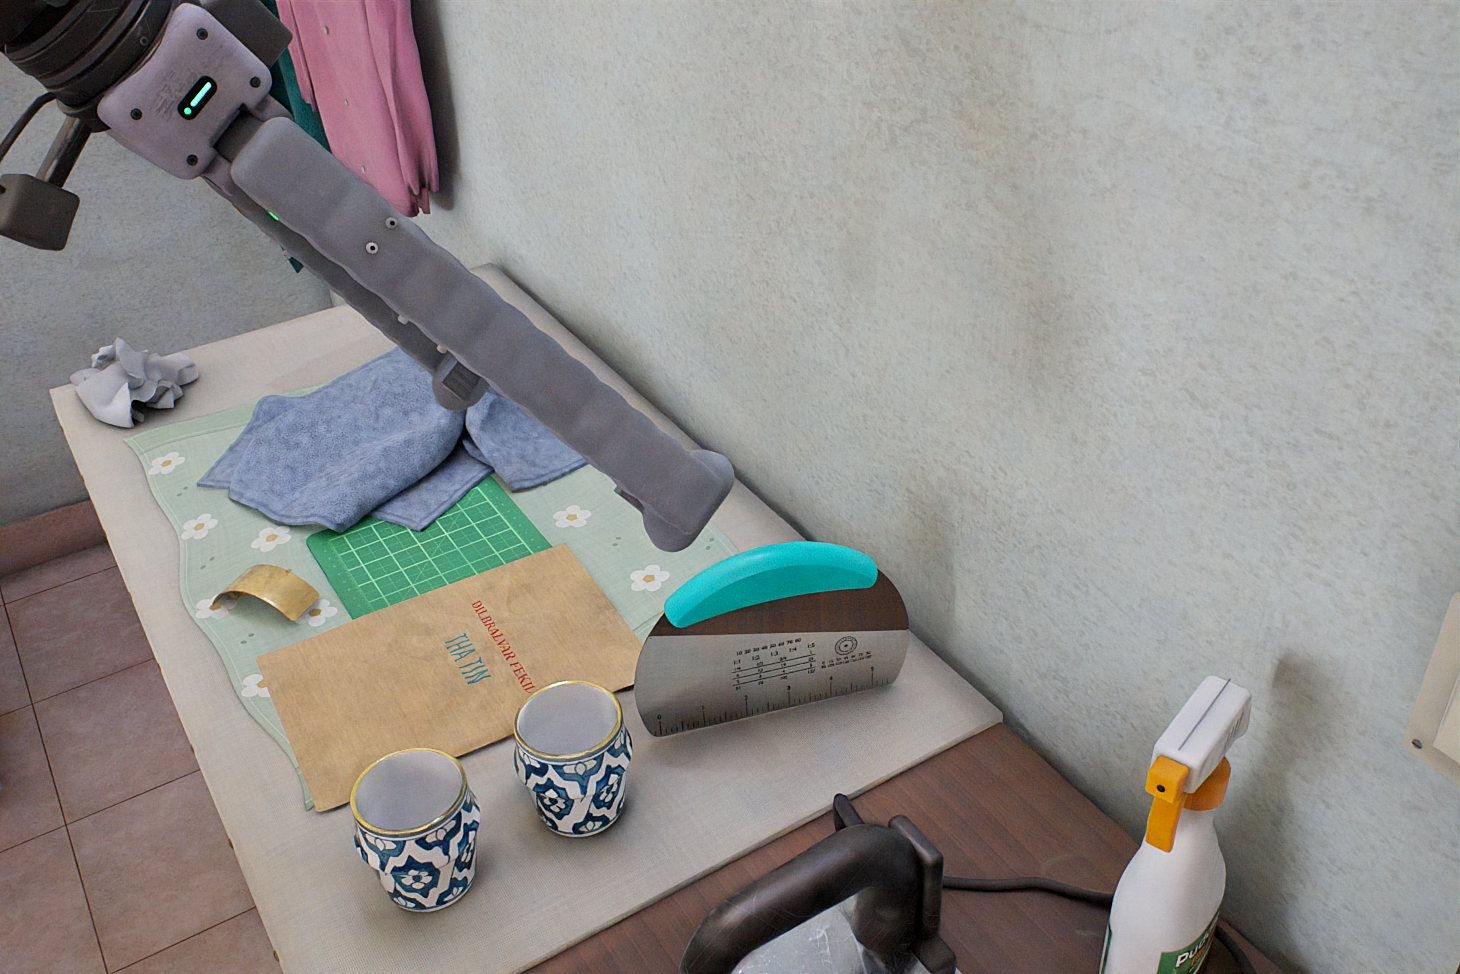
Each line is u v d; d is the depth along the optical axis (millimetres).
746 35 1001
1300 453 687
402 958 838
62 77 515
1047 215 788
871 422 1036
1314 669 729
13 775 2079
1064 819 919
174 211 2349
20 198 519
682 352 1289
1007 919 855
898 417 1000
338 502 1190
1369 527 665
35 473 2439
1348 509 673
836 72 920
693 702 970
